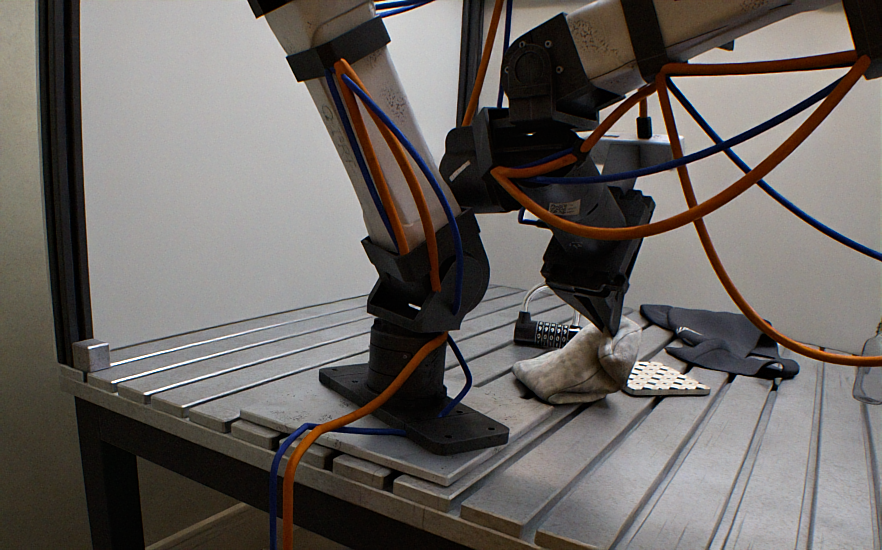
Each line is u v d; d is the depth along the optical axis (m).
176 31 0.694
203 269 0.827
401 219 0.482
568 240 0.526
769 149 0.920
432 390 0.545
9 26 0.925
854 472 0.498
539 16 1.070
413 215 0.483
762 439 0.563
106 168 0.681
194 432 0.584
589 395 0.637
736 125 0.939
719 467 0.500
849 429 0.598
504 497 0.444
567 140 0.463
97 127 0.658
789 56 0.856
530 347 0.828
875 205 0.847
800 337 0.972
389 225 0.469
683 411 0.624
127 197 0.712
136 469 0.755
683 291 1.070
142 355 0.734
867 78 0.343
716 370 0.775
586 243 0.523
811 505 0.468
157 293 0.782
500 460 0.500
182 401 0.597
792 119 0.885
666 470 0.505
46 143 0.609
